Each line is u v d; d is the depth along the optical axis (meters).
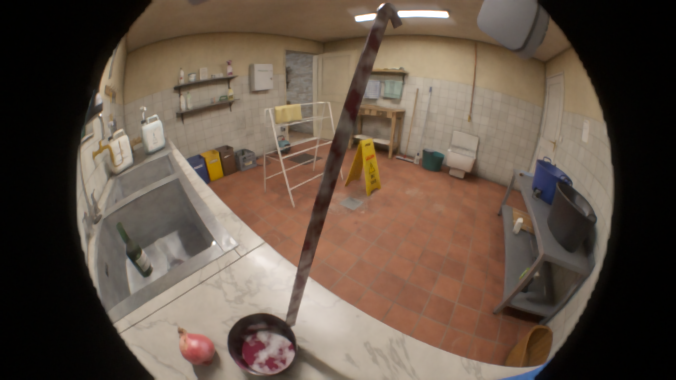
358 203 2.126
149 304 0.167
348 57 3.293
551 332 0.380
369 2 1.510
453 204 2.121
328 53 3.456
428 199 2.216
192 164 2.146
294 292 0.162
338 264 1.382
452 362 0.151
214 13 1.213
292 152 3.595
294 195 2.229
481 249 1.451
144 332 0.114
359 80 0.123
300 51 3.231
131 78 1.058
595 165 0.470
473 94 2.397
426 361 0.162
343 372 0.158
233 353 0.142
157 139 0.952
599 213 0.364
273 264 0.305
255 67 2.538
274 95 3.198
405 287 1.192
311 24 2.315
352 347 0.189
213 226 0.372
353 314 0.233
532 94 1.751
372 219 1.874
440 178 2.754
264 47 2.611
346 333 0.207
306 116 4.767
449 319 0.931
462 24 1.562
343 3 1.572
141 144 1.584
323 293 0.263
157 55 1.261
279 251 1.463
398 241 1.603
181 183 0.547
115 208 0.360
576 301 0.317
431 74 2.694
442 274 1.264
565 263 0.479
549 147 1.511
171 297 0.200
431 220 1.857
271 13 1.685
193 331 0.166
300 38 3.075
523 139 2.136
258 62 2.665
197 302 0.211
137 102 1.317
